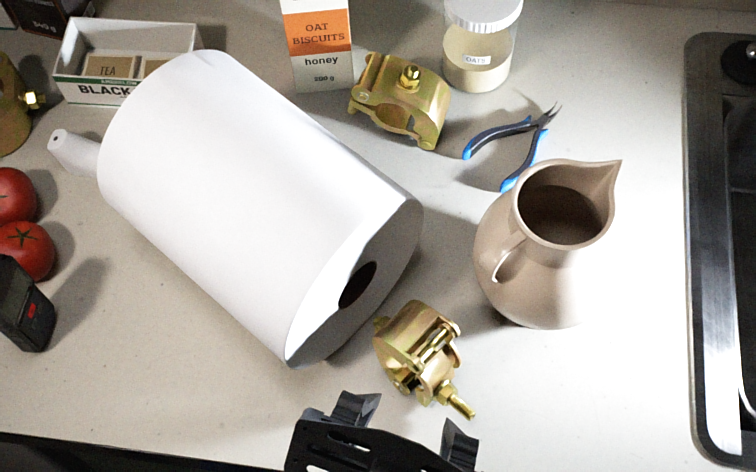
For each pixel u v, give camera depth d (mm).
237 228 726
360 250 734
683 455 797
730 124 993
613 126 971
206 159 746
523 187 762
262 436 819
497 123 979
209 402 837
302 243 704
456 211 927
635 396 824
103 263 914
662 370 835
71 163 946
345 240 698
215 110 766
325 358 853
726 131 959
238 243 726
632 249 897
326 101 1004
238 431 822
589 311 779
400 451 593
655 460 796
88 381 852
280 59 1036
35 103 978
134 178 777
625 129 968
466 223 919
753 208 1093
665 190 929
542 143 964
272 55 1039
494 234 782
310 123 794
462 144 968
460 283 886
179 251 774
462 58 949
